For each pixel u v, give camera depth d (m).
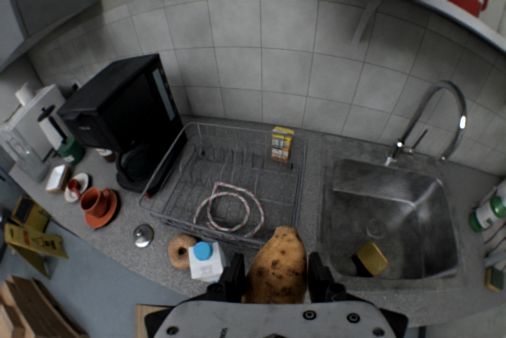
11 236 0.748
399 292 0.349
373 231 0.621
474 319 0.412
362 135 0.658
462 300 0.282
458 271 0.337
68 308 0.920
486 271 0.299
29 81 0.704
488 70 0.282
